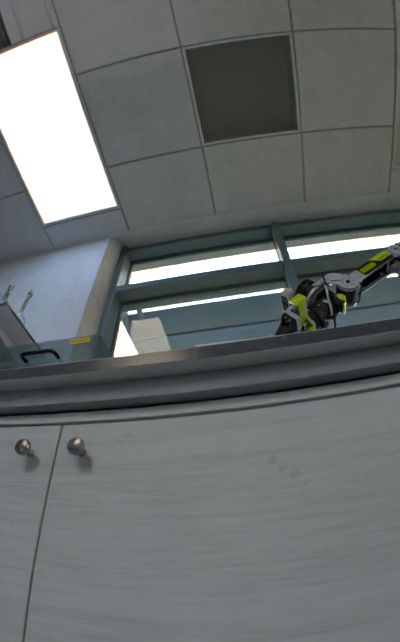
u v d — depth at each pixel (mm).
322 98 1756
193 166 2070
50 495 441
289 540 355
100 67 1628
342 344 490
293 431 453
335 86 1700
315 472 407
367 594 292
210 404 506
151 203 2245
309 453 426
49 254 2434
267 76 1806
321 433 442
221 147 1985
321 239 2457
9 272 2383
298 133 1918
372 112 1793
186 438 476
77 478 456
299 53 1579
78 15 1401
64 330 1785
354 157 2007
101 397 525
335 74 1651
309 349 496
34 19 1381
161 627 304
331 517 363
